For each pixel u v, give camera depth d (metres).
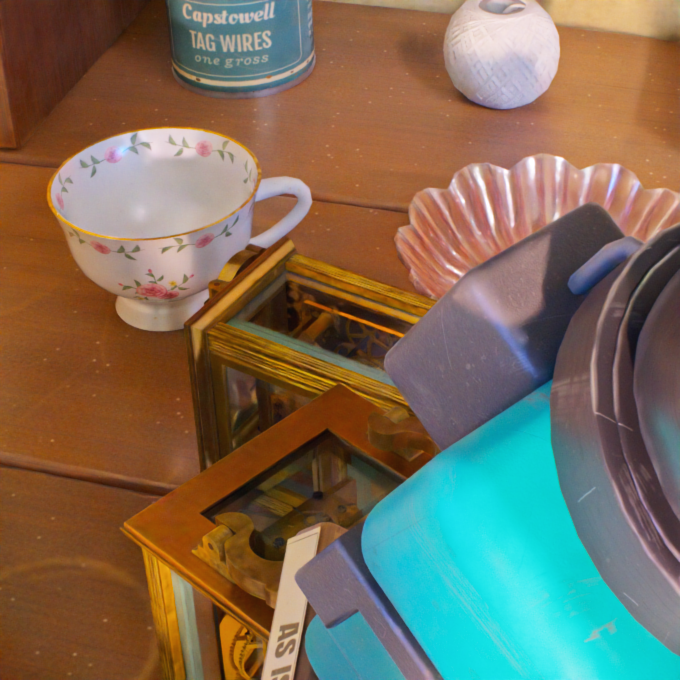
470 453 0.217
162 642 0.452
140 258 0.633
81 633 0.552
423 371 0.260
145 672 0.536
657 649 0.214
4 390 0.657
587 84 0.819
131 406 0.643
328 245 0.720
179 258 0.636
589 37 0.859
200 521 0.423
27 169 0.789
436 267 0.702
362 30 0.879
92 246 0.637
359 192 0.751
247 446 0.444
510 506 0.214
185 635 0.443
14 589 0.570
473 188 0.748
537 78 0.781
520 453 0.218
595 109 0.798
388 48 0.861
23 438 0.633
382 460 0.436
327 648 0.309
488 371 0.246
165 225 0.703
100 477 0.614
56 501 0.604
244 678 0.464
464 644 0.225
